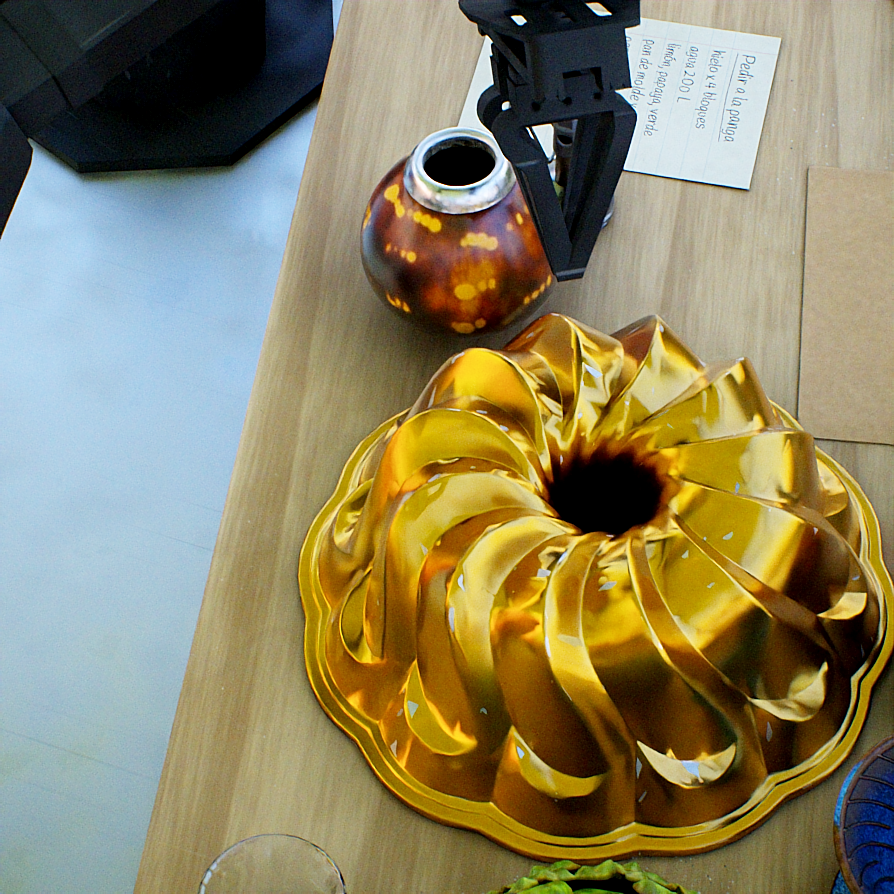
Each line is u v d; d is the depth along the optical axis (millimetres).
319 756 1033
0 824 1146
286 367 1152
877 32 1274
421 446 1015
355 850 1008
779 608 982
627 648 959
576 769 990
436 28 1279
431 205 1097
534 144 958
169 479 1258
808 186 1211
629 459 1026
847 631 1032
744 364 1026
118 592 1219
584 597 971
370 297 1176
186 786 1025
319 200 1212
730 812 1007
